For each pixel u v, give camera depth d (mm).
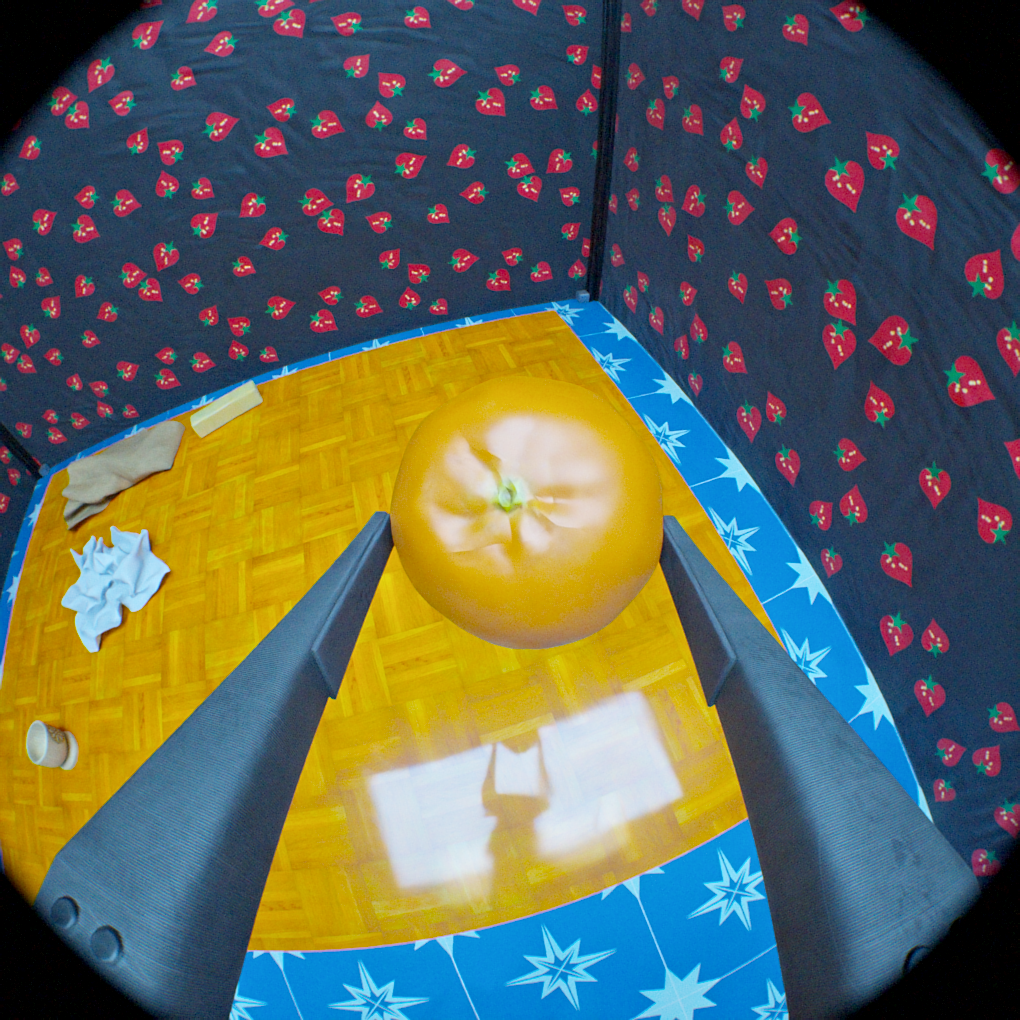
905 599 292
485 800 311
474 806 308
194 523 481
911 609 285
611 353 643
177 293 484
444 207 542
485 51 360
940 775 232
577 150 512
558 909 254
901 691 297
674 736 333
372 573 90
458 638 397
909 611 287
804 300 329
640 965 214
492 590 78
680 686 359
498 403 82
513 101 430
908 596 288
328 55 311
